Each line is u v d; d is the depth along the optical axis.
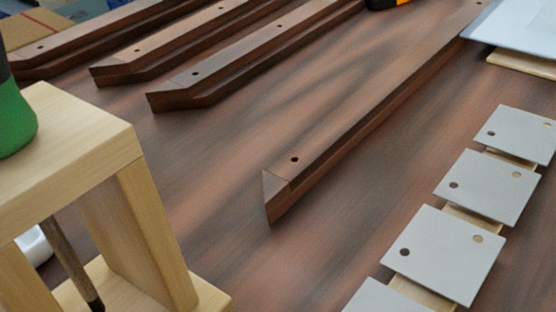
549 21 0.466
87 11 1.967
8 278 0.157
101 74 0.411
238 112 0.388
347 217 0.302
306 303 0.256
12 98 0.157
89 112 0.182
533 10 0.481
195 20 0.470
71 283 0.253
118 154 0.176
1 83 0.152
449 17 0.468
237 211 0.307
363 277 0.268
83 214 0.230
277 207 0.296
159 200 0.199
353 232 0.293
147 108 0.394
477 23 0.476
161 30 0.499
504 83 0.415
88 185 0.170
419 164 0.338
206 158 0.346
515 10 0.482
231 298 0.247
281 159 0.314
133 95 0.409
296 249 0.284
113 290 0.250
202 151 0.352
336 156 0.335
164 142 0.360
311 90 0.411
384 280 0.267
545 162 0.318
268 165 0.309
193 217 0.304
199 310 0.241
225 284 0.266
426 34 0.485
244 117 0.383
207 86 0.396
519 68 0.429
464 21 0.461
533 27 0.457
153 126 0.375
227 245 0.286
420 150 0.350
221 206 0.310
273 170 0.306
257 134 0.366
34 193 0.154
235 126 0.374
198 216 0.304
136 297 0.247
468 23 0.458
